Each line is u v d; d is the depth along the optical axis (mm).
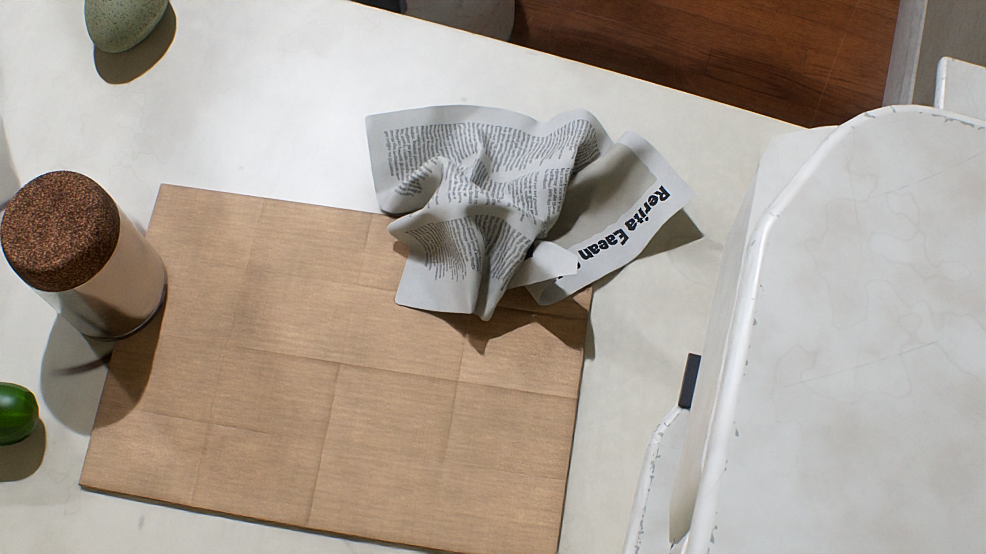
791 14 1928
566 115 787
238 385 721
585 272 752
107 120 799
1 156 787
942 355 403
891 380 400
